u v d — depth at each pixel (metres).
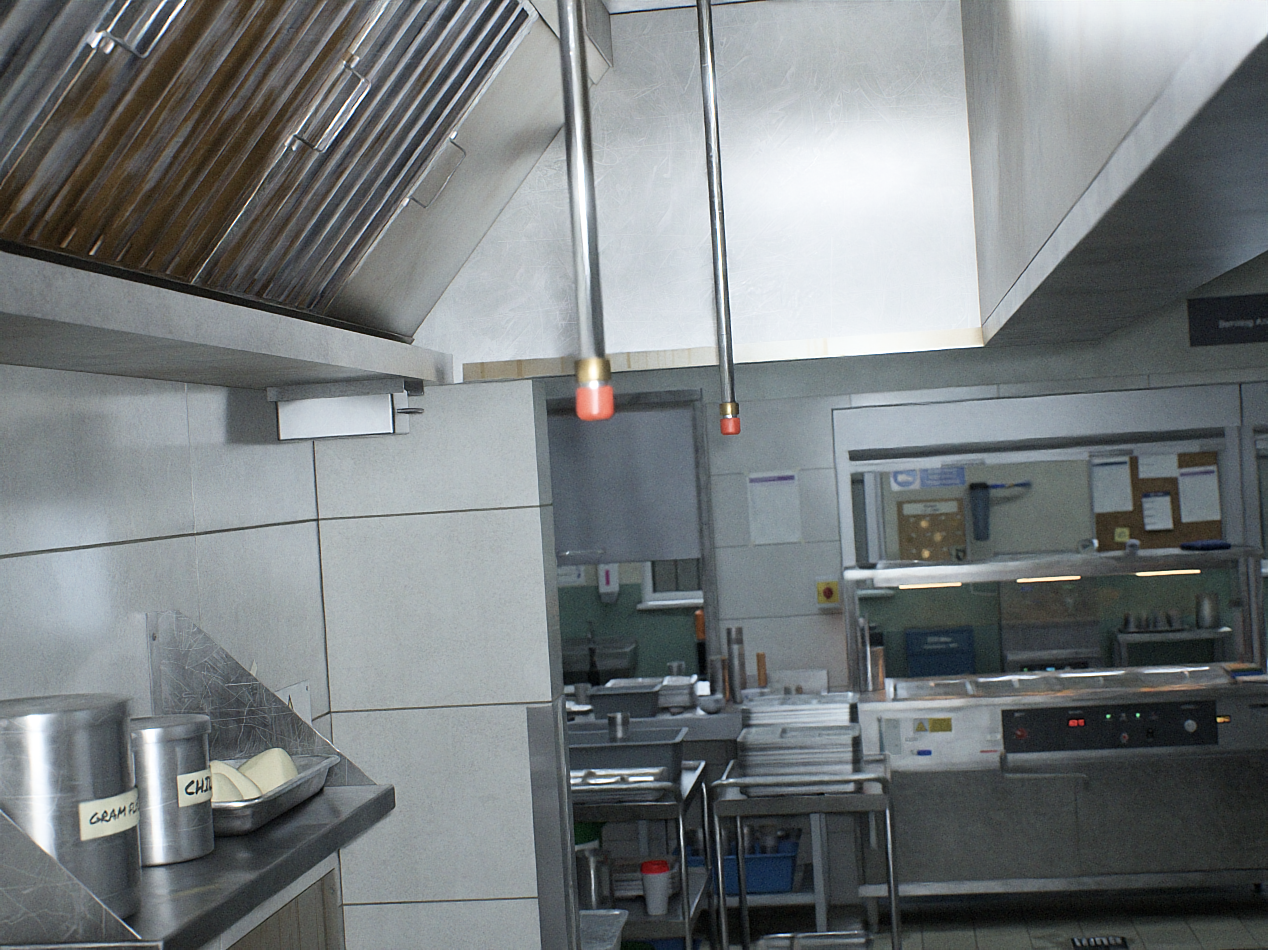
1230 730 7.450
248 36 1.792
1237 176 1.134
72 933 1.607
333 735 3.077
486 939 3.050
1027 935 7.488
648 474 8.226
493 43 2.416
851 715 6.091
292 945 2.813
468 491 3.047
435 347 3.010
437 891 3.058
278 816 2.160
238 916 1.775
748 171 2.948
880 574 7.855
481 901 3.050
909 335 2.881
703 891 6.170
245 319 2.032
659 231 2.966
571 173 1.247
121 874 1.676
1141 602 10.983
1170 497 10.944
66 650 2.117
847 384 8.142
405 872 3.065
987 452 8.253
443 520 3.052
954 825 7.584
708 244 2.957
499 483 3.040
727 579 8.212
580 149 1.244
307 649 2.983
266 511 2.826
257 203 2.068
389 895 3.068
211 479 2.604
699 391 8.174
